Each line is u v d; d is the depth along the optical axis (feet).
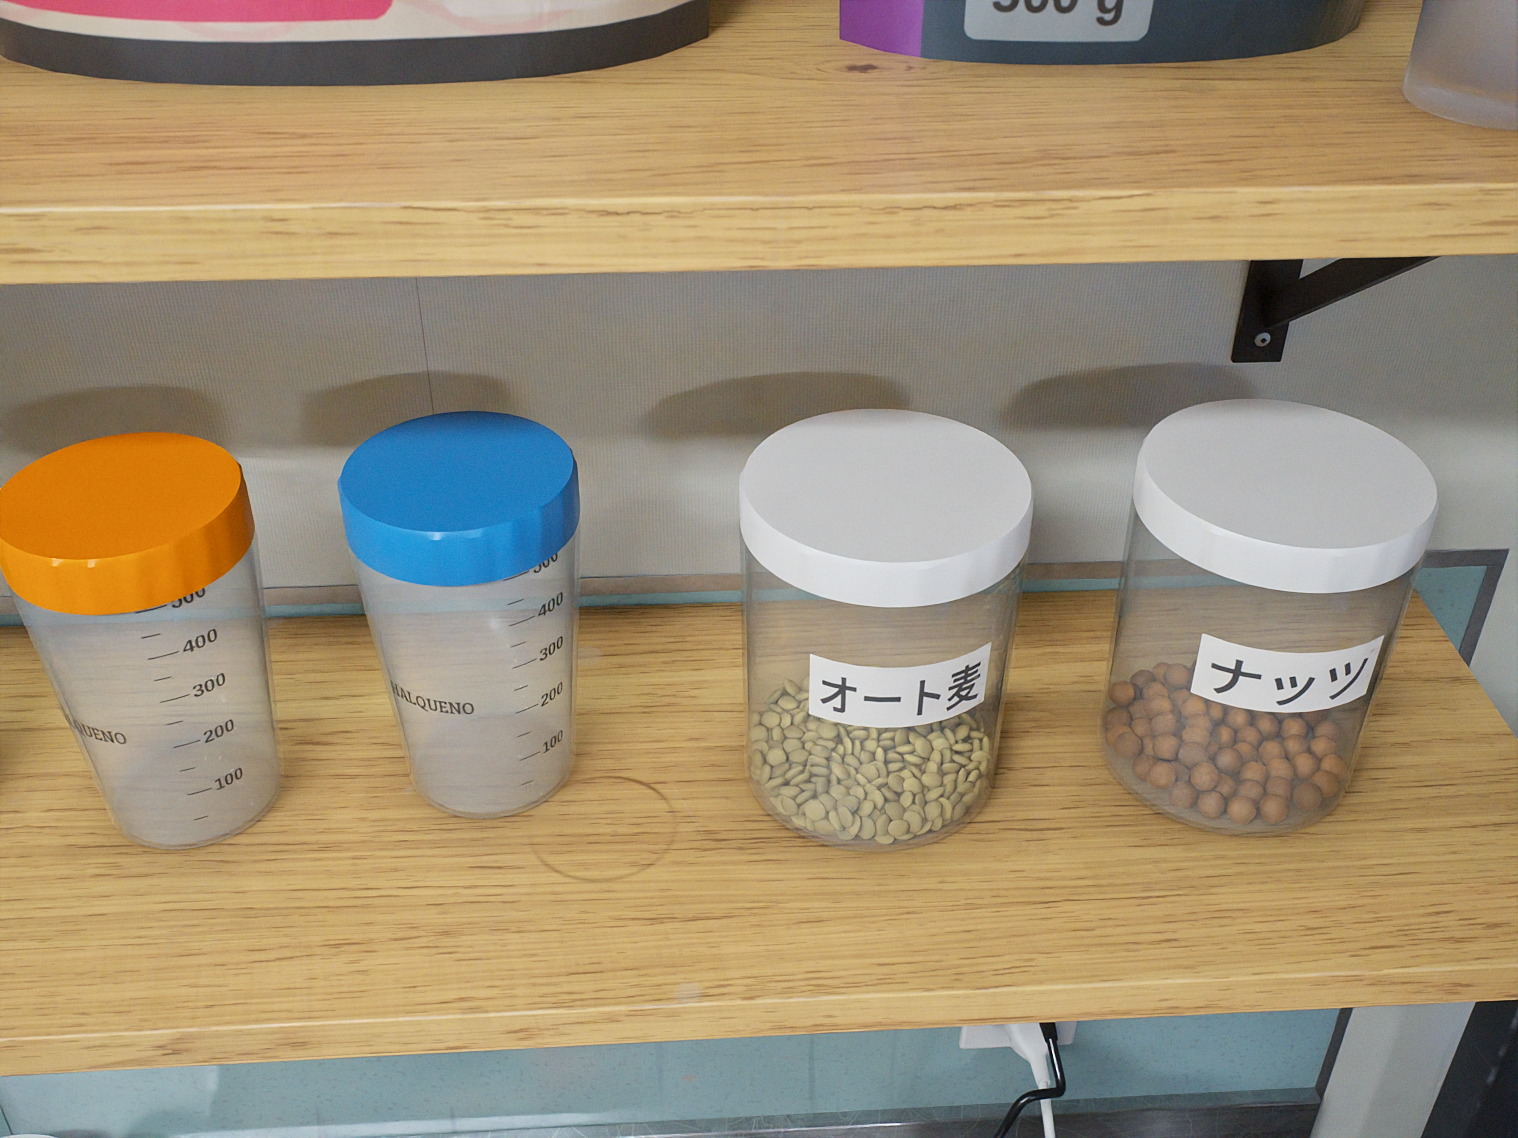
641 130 1.399
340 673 2.332
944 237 1.312
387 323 2.177
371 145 1.362
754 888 1.995
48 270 1.275
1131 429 2.360
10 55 1.525
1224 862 2.041
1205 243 1.332
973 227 1.309
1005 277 2.202
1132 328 2.262
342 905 1.965
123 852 2.035
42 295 2.119
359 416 2.257
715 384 2.267
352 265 1.290
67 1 1.445
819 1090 3.221
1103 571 2.504
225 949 1.907
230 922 1.941
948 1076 3.224
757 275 2.174
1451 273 2.247
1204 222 1.321
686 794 2.132
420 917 1.951
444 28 1.465
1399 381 2.344
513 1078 3.131
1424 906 1.984
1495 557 2.542
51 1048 1.812
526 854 2.039
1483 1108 2.991
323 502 2.335
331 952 1.905
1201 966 1.902
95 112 1.419
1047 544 2.471
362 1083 3.107
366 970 1.883
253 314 2.156
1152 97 1.483
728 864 2.028
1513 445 2.425
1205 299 2.244
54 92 1.459
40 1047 1.809
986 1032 3.121
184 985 1.863
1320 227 1.331
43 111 1.419
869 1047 3.153
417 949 1.910
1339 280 1.996
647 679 2.328
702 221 1.289
